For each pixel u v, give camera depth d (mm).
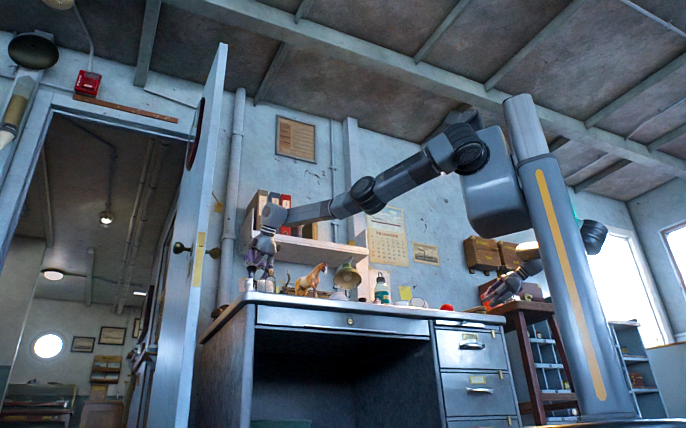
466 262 3323
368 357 2262
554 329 2203
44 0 2267
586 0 2448
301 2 2467
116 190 3856
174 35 2623
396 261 3035
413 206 3336
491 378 1900
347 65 2894
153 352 2692
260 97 3103
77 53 2674
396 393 1999
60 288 5933
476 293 3232
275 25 2439
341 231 2951
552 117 3318
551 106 3328
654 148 3762
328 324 1686
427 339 1860
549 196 1379
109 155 3413
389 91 3121
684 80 3137
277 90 3064
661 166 3884
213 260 2485
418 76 2823
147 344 3732
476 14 2588
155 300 3890
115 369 6204
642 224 4531
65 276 5562
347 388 2324
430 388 1803
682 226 4210
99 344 6313
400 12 2556
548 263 1309
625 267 4545
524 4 2539
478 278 3305
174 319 1799
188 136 2715
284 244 2462
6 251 2099
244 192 2761
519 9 2568
